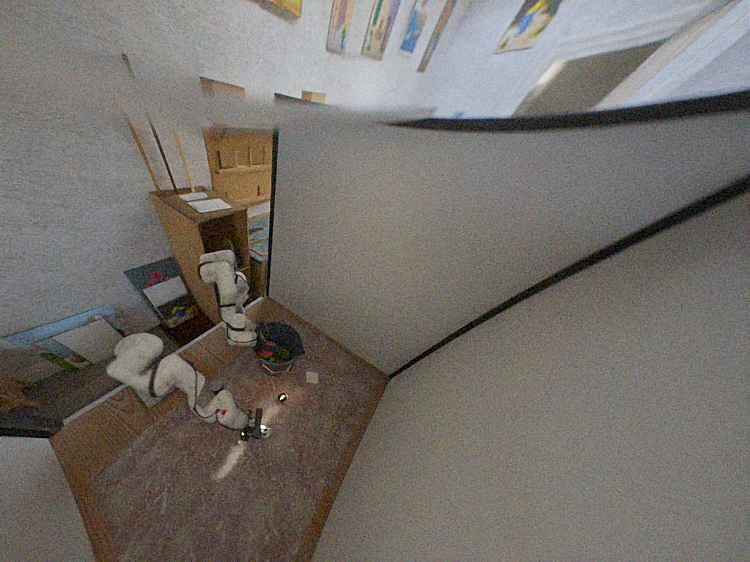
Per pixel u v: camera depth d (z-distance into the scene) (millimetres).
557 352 455
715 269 401
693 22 2189
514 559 313
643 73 2177
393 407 921
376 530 538
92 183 1332
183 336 2211
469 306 774
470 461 433
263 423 1002
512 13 3399
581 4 3197
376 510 580
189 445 911
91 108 135
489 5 3464
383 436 819
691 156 486
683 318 371
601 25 3184
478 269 700
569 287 571
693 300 383
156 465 857
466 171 606
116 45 1194
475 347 689
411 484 525
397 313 975
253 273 2097
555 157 535
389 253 841
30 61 119
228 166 1823
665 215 521
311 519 801
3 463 711
